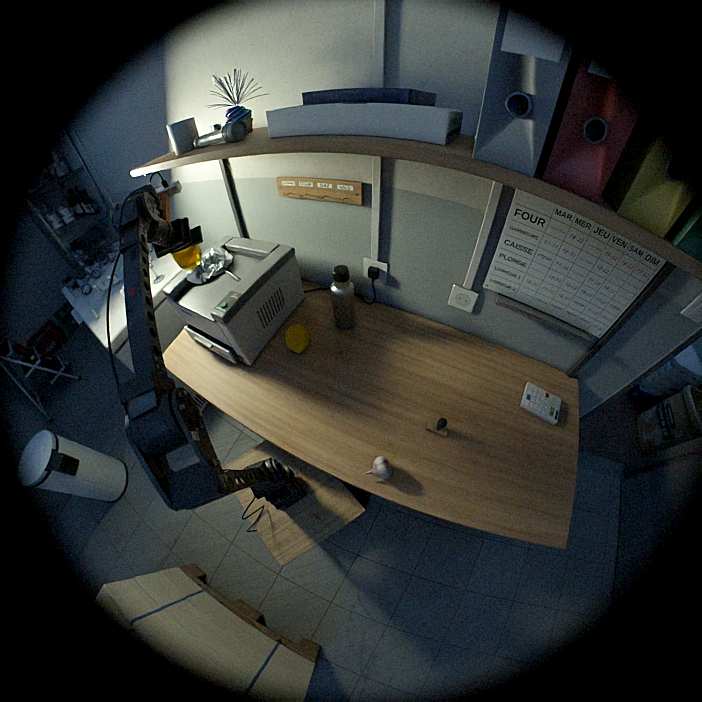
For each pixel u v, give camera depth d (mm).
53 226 1117
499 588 844
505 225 526
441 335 864
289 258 783
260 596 850
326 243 847
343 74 388
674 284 357
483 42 249
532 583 828
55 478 658
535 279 587
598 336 584
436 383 757
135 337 248
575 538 928
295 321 905
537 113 158
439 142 265
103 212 1339
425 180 545
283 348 836
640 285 411
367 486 586
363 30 296
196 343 852
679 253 157
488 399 719
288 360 809
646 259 365
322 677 609
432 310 875
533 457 599
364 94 264
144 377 225
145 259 302
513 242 548
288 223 839
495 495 549
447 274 737
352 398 733
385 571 961
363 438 663
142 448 206
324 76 402
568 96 134
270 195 765
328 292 990
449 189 537
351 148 277
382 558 1005
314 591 891
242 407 710
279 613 804
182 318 794
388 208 653
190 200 924
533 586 816
